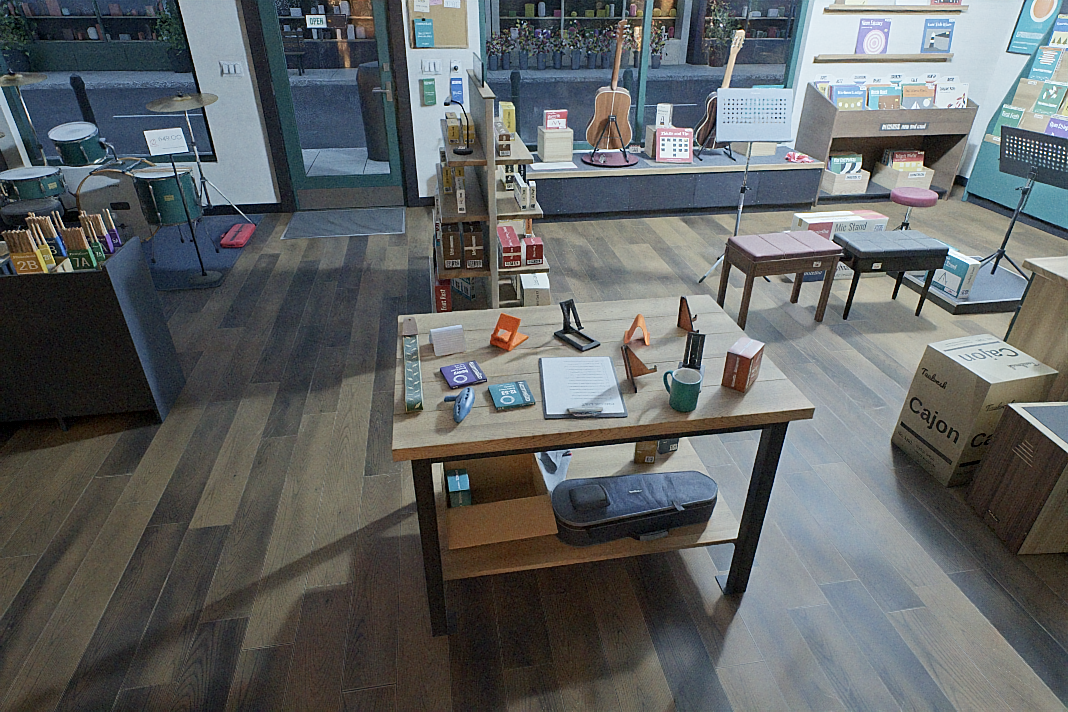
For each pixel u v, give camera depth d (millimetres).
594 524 2015
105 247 2736
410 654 1960
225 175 5507
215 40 4999
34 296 2591
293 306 4069
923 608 2121
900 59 5997
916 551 2336
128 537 2364
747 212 5822
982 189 5983
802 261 3684
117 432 2915
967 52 6086
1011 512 2323
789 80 6019
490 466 2257
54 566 2244
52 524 2418
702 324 2165
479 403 1745
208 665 1923
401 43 5209
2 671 1901
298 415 3042
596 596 2152
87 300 2636
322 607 2106
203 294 4215
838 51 5872
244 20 4965
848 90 5656
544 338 2070
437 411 1711
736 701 1840
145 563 2259
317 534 2385
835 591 2178
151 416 3025
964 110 5772
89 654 1952
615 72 5226
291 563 2265
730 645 1996
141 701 1825
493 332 2022
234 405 3109
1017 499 2294
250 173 5534
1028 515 2247
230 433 2916
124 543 2339
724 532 2129
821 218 4384
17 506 2499
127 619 2060
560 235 5269
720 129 4049
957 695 1861
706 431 1784
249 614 2080
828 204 6073
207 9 4889
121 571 2228
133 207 4882
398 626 2046
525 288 3546
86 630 2024
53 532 2383
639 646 1990
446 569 1985
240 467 2711
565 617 2080
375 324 3862
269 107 5279
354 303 4114
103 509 2489
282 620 2061
